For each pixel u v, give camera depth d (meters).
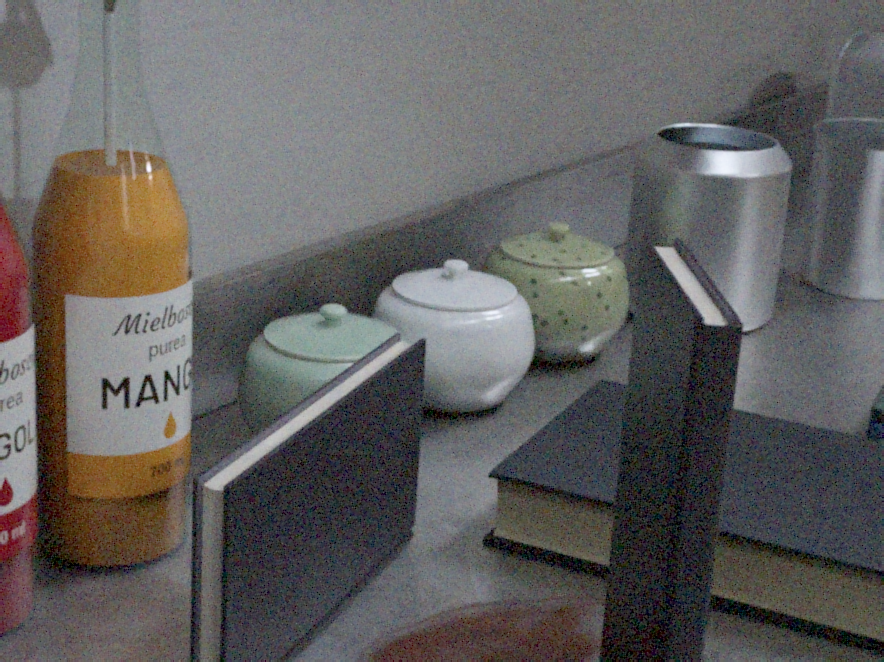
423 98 1.159
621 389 0.989
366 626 0.796
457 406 1.039
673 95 1.463
